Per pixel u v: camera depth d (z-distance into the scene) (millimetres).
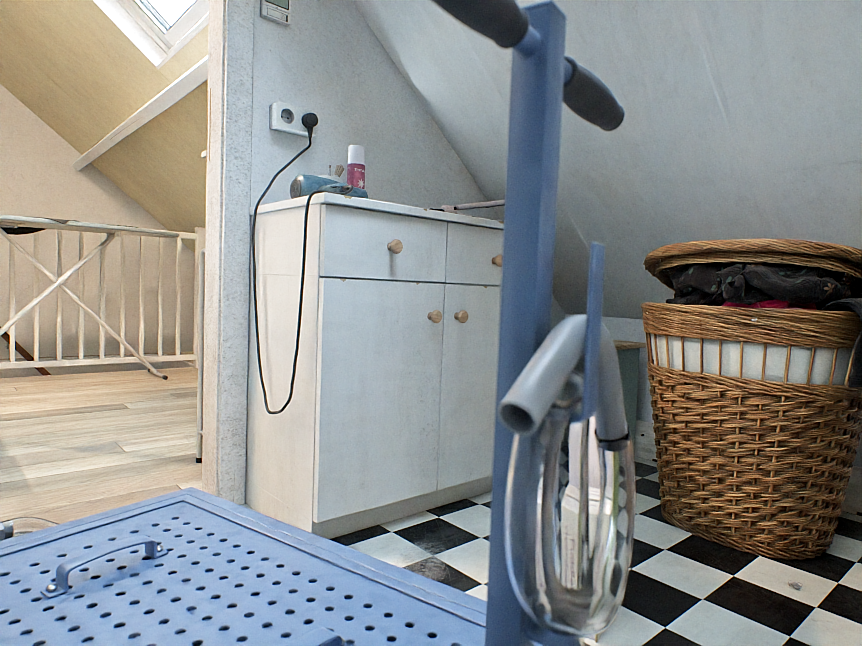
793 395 1256
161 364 4663
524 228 415
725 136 1392
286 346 1357
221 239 1462
